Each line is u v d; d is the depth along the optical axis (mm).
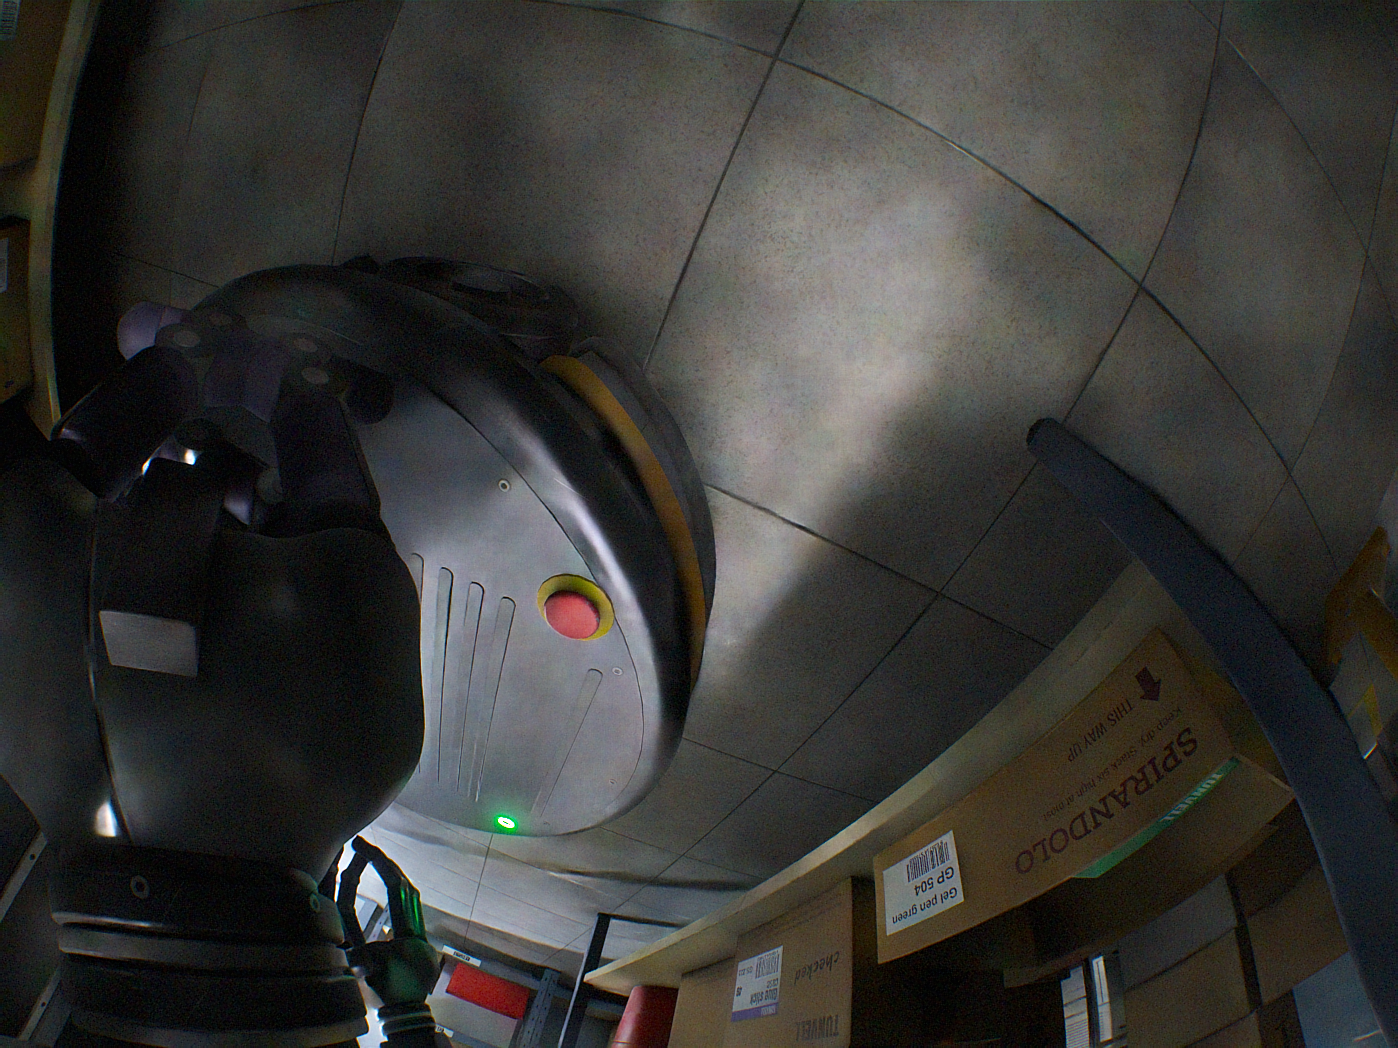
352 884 435
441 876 1429
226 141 380
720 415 486
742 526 542
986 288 375
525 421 243
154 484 51
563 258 432
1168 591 222
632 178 386
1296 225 201
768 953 537
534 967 2072
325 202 424
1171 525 233
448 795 464
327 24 304
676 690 321
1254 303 281
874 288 399
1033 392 410
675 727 339
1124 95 236
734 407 479
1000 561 504
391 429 252
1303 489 345
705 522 431
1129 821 216
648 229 408
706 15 297
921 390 435
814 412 467
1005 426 433
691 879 1023
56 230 442
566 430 256
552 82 346
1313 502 344
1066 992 1231
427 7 303
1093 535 464
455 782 440
